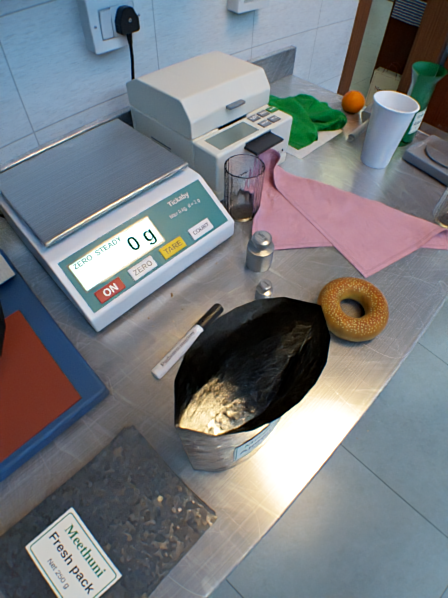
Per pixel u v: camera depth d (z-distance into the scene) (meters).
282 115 0.636
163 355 0.468
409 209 0.650
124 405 0.428
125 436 0.388
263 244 0.508
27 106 0.570
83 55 0.583
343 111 0.864
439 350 1.468
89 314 0.451
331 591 0.973
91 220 0.470
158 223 0.509
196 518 0.342
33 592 0.293
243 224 0.614
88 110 0.660
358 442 1.247
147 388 0.441
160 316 0.503
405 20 2.241
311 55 1.045
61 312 0.503
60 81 0.584
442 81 1.884
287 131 0.652
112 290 0.464
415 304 0.523
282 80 0.960
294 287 0.537
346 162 0.731
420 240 0.592
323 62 1.113
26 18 0.477
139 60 0.667
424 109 0.721
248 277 0.547
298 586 0.984
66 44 0.549
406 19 2.233
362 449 1.232
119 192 0.496
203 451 0.286
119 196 0.491
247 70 0.607
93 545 0.322
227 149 0.566
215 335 0.260
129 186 0.504
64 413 0.390
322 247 0.586
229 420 0.418
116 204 0.486
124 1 0.536
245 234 0.600
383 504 1.123
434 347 1.476
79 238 0.470
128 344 0.477
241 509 0.364
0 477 0.352
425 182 0.702
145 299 0.520
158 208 0.514
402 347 0.481
